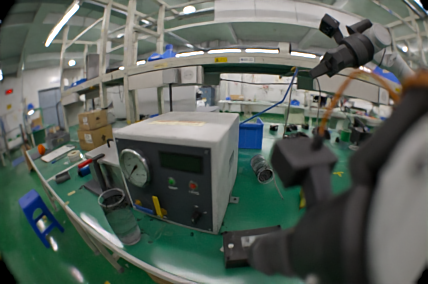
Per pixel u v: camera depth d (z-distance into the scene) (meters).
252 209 0.427
